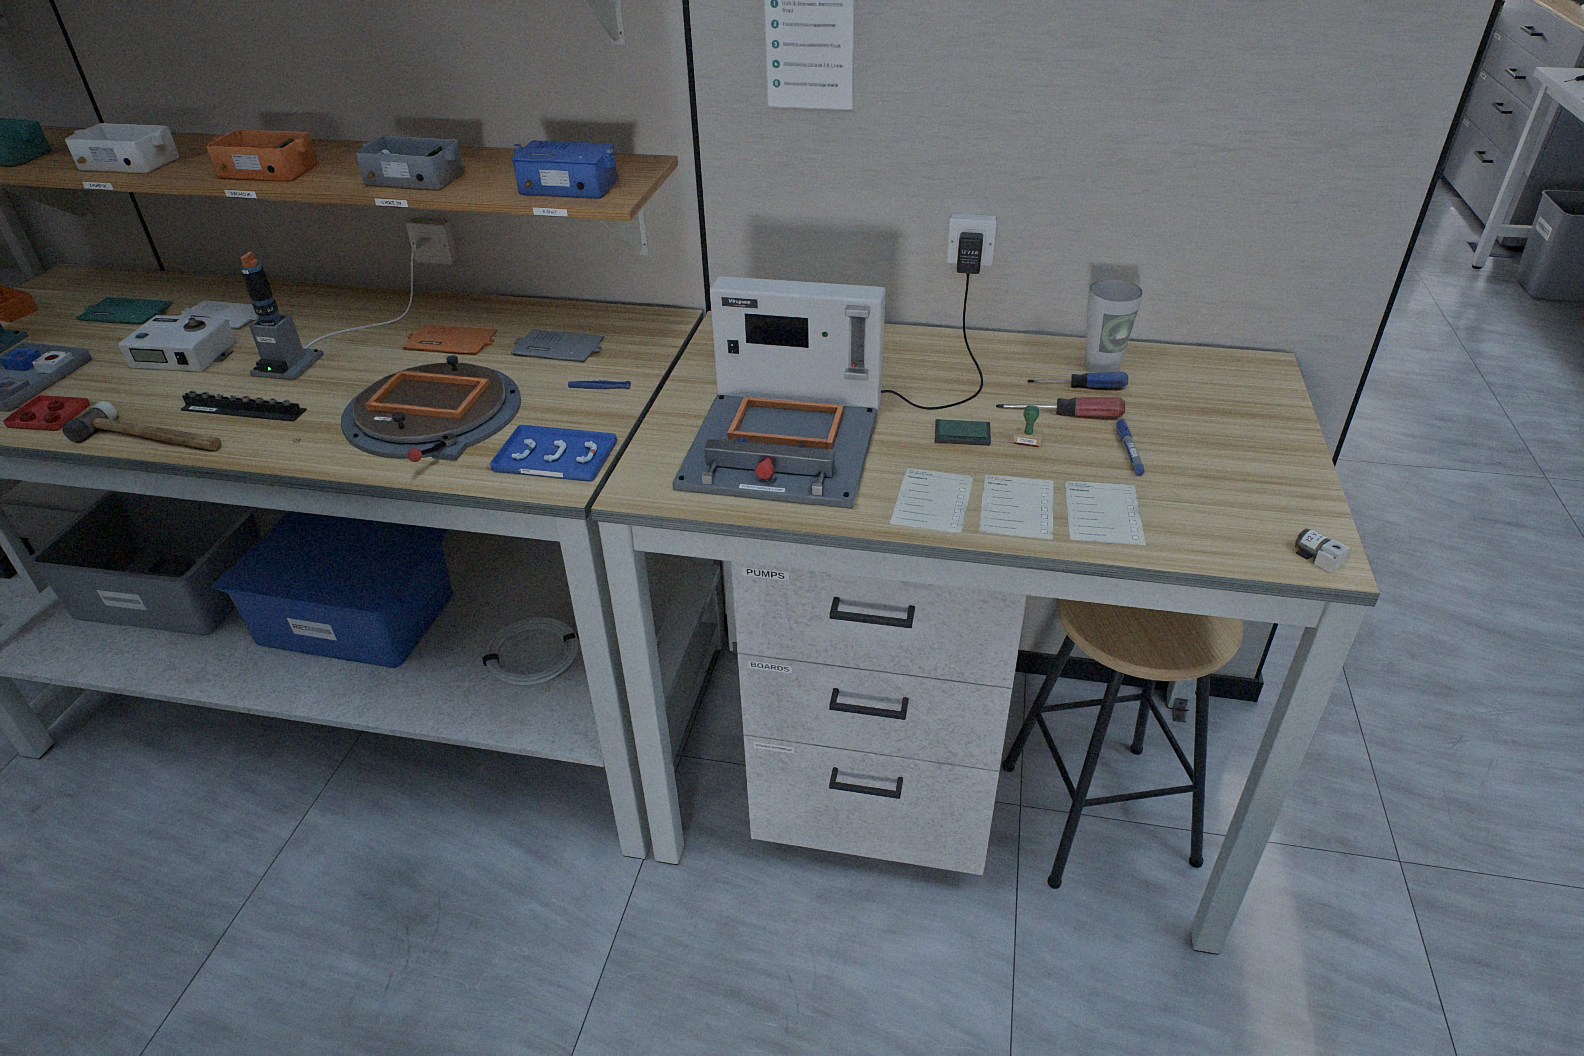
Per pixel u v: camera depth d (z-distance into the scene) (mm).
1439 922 2000
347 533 2243
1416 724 2389
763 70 1816
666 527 1575
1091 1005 1885
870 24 1737
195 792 2305
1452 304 4049
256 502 1737
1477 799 2222
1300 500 1562
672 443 1720
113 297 2209
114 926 2049
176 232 2264
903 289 2011
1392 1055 1805
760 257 2029
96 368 1963
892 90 1794
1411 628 2637
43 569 2211
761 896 2073
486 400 1790
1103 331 1806
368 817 2243
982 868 1993
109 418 1793
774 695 1814
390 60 1937
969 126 1805
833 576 1621
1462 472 3165
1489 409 3444
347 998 1924
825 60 1783
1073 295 1951
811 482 1596
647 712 1855
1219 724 2400
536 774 2325
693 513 1567
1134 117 1744
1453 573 2800
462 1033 1868
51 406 1828
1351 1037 1831
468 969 1964
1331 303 1866
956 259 1918
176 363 1938
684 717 2340
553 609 2306
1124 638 1797
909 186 1888
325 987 1941
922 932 2005
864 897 2067
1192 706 2445
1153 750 2344
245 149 1842
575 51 1860
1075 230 1877
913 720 1783
